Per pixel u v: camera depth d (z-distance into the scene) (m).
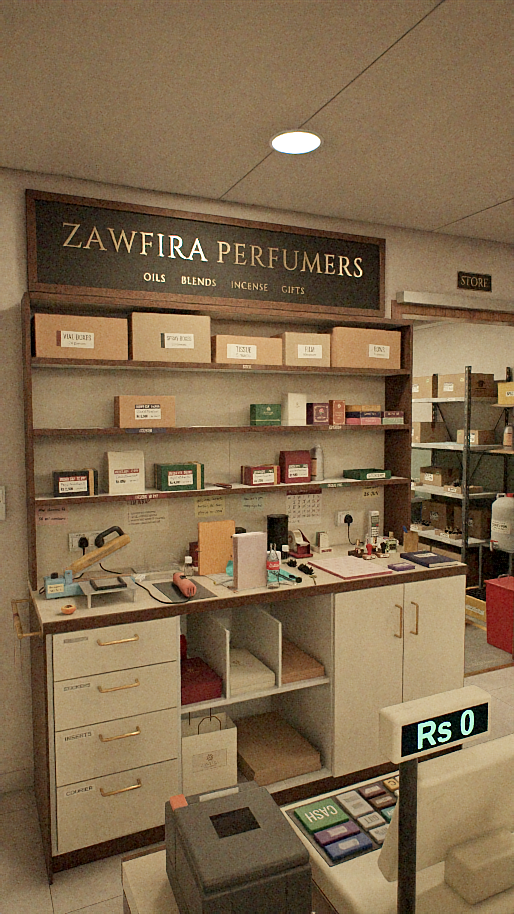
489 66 1.715
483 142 2.199
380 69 1.728
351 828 0.885
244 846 0.750
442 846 0.775
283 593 2.334
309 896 0.741
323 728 2.538
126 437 2.652
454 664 2.714
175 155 2.302
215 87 1.821
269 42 1.601
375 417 2.966
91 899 1.985
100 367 2.517
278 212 2.908
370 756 2.552
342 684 2.472
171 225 2.680
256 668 2.453
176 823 0.806
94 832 2.085
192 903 0.731
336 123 2.051
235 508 2.886
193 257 2.730
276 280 2.905
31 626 2.442
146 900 0.828
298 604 2.706
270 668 2.460
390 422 3.007
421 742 0.690
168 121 2.033
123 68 1.719
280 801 2.454
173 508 2.759
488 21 1.517
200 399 2.781
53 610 2.107
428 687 2.660
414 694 2.630
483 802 0.772
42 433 2.312
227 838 0.764
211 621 2.434
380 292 3.138
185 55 1.658
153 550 2.732
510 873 0.780
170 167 2.414
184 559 2.795
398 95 1.871
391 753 0.680
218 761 2.354
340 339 2.837
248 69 1.726
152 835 2.236
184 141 2.183
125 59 1.675
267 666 2.485
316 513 3.070
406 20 1.512
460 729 0.715
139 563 2.709
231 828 0.782
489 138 2.167
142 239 2.627
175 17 1.498
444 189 2.662
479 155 2.310
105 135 2.134
